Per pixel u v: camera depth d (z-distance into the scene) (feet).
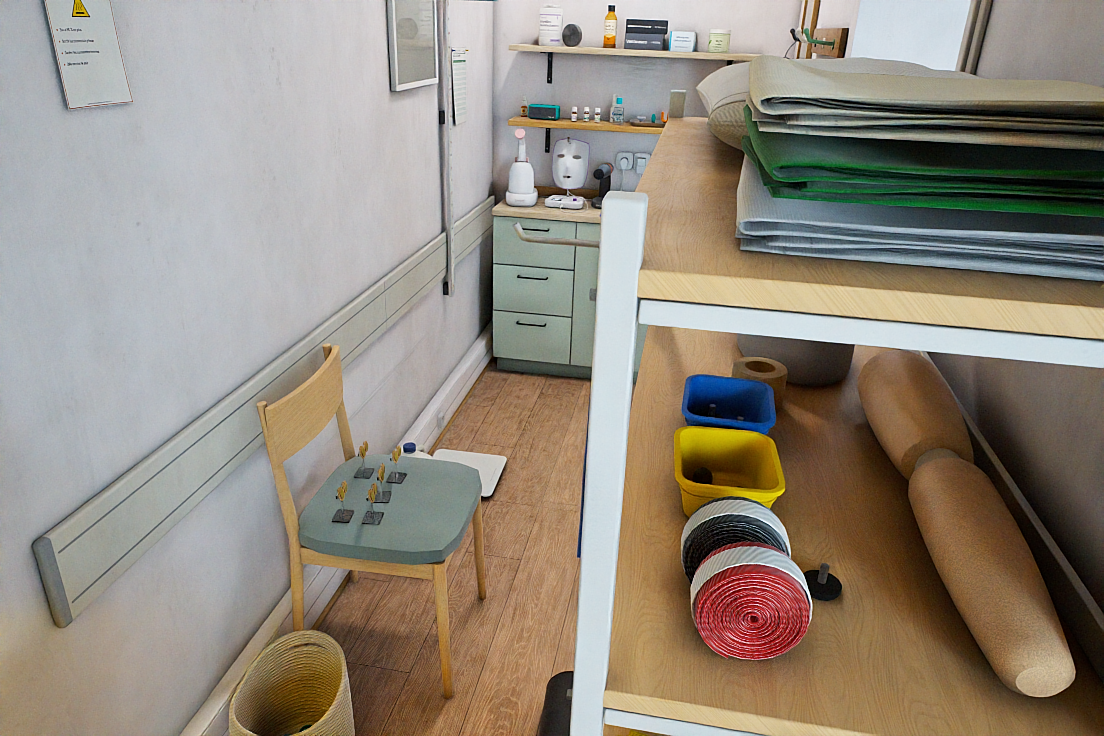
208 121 5.328
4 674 4.114
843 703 1.915
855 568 2.403
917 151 1.842
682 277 1.474
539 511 9.443
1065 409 2.544
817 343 3.551
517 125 11.899
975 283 1.473
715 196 2.160
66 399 4.336
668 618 2.169
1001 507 2.332
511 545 8.809
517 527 9.128
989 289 1.441
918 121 1.458
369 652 7.248
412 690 6.855
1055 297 1.410
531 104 12.065
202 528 5.770
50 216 4.094
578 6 11.787
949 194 1.553
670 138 3.275
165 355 5.140
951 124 1.472
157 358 5.064
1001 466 2.782
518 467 10.362
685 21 11.605
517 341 12.792
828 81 1.859
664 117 12.199
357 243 7.957
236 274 5.858
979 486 2.407
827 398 3.521
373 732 6.438
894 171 1.487
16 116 3.826
